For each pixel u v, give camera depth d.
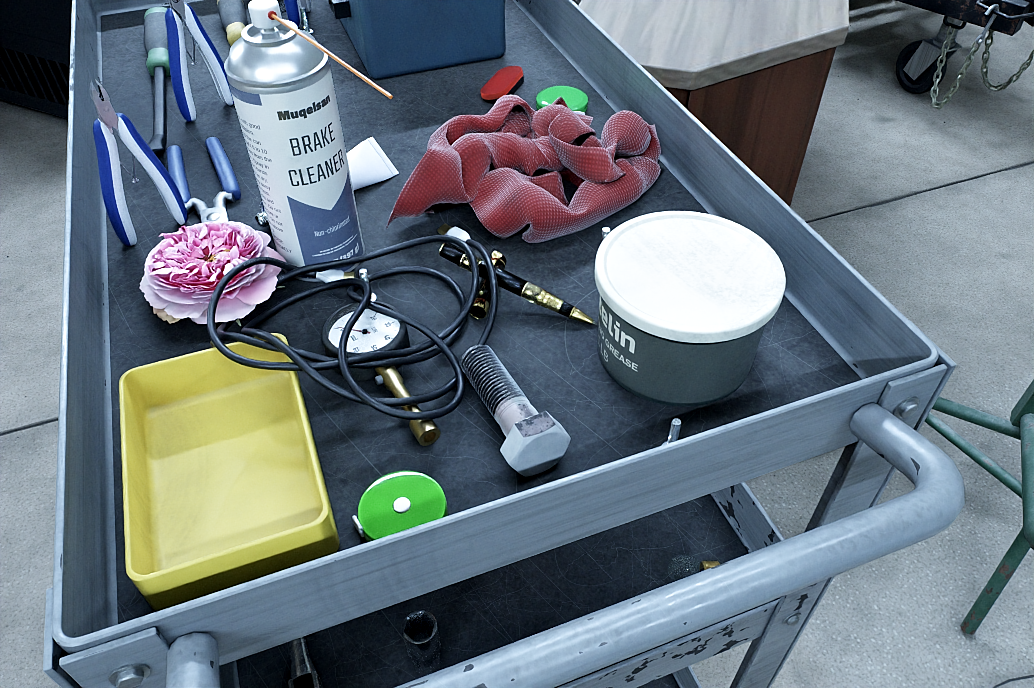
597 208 0.614
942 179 2.077
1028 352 1.638
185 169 0.697
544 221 0.592
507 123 0.659
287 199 0.539
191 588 0.400
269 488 0.462
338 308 0.570
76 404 0.452
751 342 0.479
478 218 0.612
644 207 0.653
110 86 0.803
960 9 2.058
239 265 0.531
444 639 0.685
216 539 0.438
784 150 1.377
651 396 0.503
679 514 0.771
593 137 0.660
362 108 0.769
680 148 0.672
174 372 0.490
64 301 0.492
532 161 0.640
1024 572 1.292
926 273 1.815
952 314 1.719
